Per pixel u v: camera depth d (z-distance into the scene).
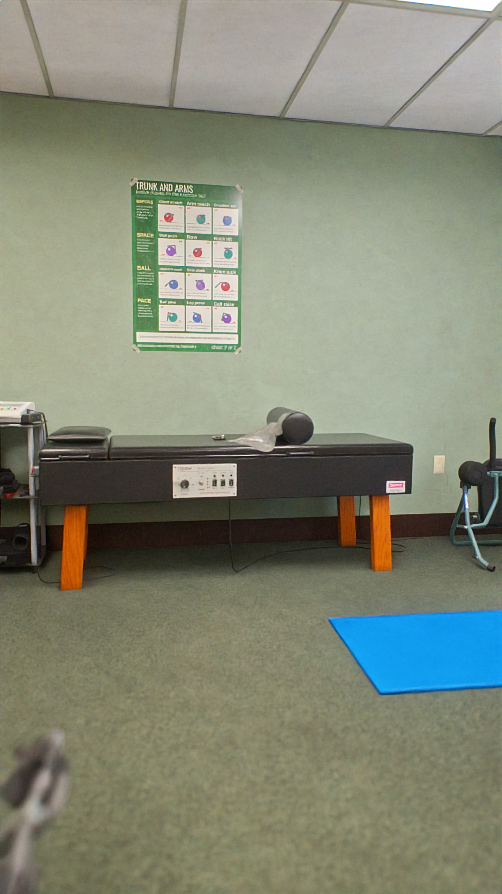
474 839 1.368
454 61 2.863
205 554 3.513
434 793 1.515
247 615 2.622
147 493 2.888
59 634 2.413
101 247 3.408
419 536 3.953
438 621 2.555
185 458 2.909
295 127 3.519
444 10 2.459
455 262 3.785
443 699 1.956
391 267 3.717
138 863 1.289
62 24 2.596
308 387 3.712
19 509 3.495
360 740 1.730
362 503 3.863
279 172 3.532
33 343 3.403
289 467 3.022
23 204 3.312
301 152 3.541
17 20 2.575
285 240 3.584
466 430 3.931
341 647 2.322
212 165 3.462
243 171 3.496
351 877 1.260
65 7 2.477
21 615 2.600
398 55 2.813
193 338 3.555
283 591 2.920
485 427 3.952
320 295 3.659
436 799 1.494
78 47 2.774
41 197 3.324
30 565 3.115
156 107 3.362
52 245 3.362
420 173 3.680
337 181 3.598
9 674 2.089
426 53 2.795
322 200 3.595
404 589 2.968
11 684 2.022
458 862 1.303
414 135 3.647
